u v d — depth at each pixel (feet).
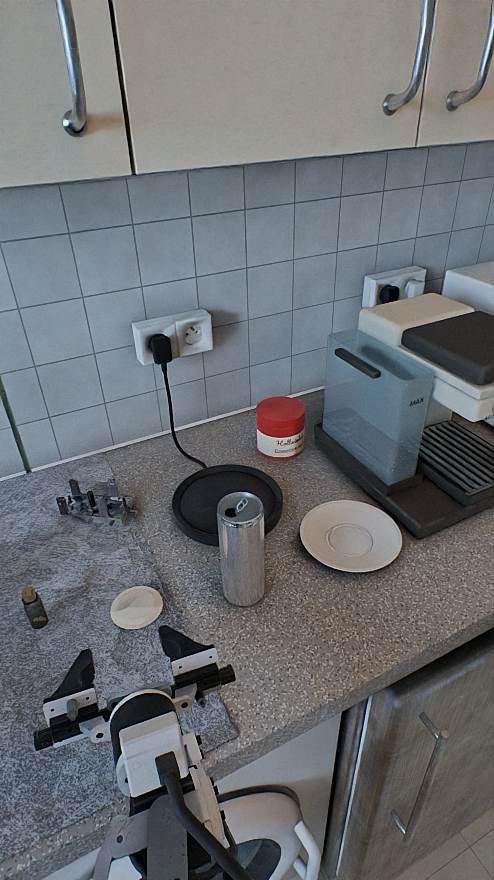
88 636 2.173
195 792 1.127
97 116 1.504
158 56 1.499
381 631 2.157
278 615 2.238
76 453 3.223
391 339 2.695
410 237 3.567
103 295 2.821
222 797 2.511
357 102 1.833
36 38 1.359
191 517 2.692
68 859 1.626
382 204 3.335
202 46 1.536
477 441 2.963
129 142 1.602
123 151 1.578
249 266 3.128
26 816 1.638
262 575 2.217
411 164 3.286
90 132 1.516
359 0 1.670
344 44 1.716
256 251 3.100
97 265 2.730
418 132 2.005
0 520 2.786
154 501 2.886
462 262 3.903
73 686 1.540
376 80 1.824
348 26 1.694
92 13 1.385
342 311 3.617
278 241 3.133
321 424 3.193
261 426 3.093
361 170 3.149
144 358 2.975
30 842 1.580
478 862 3.892
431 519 2.556
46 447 3.111
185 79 1.559
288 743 2.479
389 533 2.553
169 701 1.449
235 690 1.966
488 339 2.473
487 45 1.801
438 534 2.606
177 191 2.728
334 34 1.686
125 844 1.055
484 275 3.192
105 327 2.913
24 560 2.540
